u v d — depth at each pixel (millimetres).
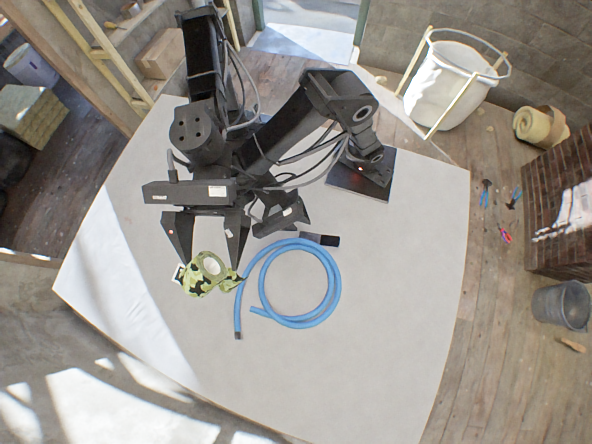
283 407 487
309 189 704
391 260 598
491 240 1187
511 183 1299
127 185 785
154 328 592
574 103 1108
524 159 1349
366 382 489
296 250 639
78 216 1571
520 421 743
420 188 665
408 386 469
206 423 866
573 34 781
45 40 770
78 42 895
